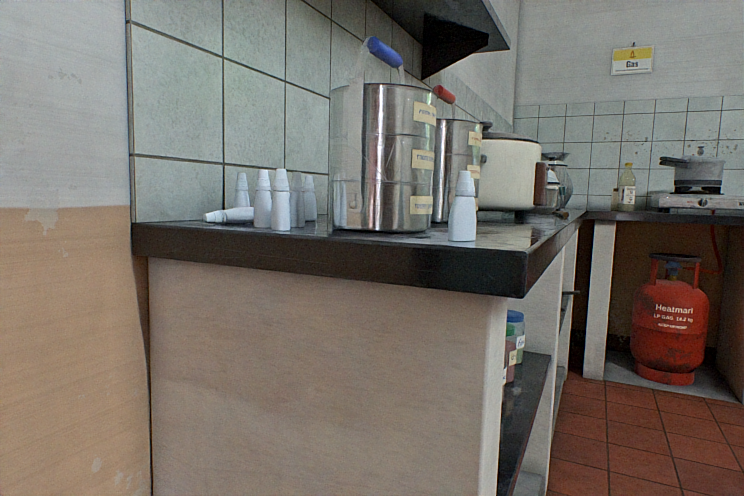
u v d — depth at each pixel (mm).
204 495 590
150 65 575
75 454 533
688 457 1642
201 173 661
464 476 445
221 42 677
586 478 1498
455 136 723
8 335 463
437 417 451
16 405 474
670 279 2336
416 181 526
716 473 1549
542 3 2789
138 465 611
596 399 2099
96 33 520
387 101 504
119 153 555
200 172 659
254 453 550
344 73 999
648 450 1680
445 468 452
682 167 2201
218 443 572
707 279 2566
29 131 467
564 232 815
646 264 2680
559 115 2794
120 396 580
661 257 2283
